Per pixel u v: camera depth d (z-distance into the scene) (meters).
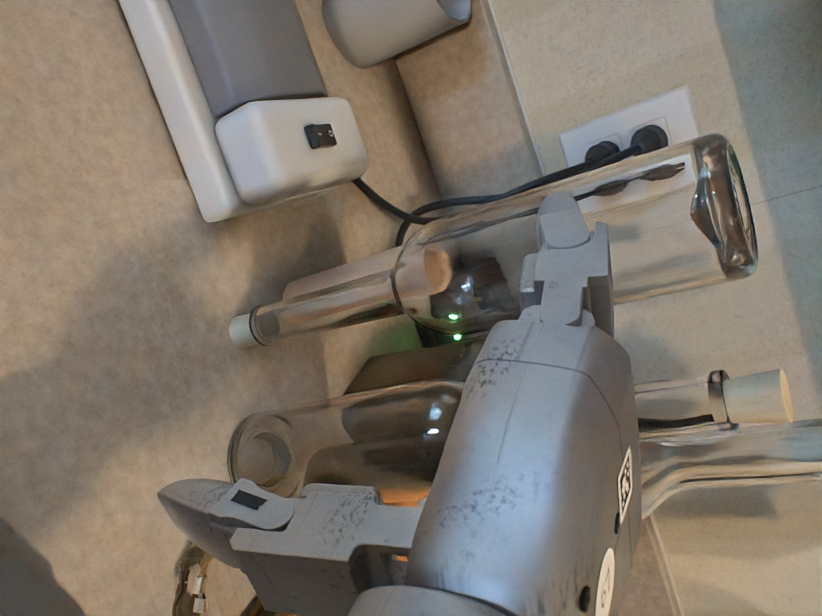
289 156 0.397
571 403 0.157
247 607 0.395
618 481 0.168
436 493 0.158
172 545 0.364
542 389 0.162
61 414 0.331
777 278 0.567
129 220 0.384
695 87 0.555
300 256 0.492
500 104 0.619
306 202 0.510
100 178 0.374
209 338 0.412
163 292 0.392
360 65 0.600
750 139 0.547
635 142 0.535
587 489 0.151
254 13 0.399
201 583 0.344
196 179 0.412
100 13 0.396
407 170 0.635
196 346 0.403
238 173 0.401
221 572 0.385
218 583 0.382
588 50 0.587
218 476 0.397
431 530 0.153
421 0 0.530
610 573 0.165
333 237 0.527
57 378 0.333
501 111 0.620
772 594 0.647
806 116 0.524
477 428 0.161
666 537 0.684
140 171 0.396
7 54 0.346
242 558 0.181
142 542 0.351
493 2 0.615
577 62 0.595
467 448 0.159
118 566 0.338
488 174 0.644
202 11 0.387
